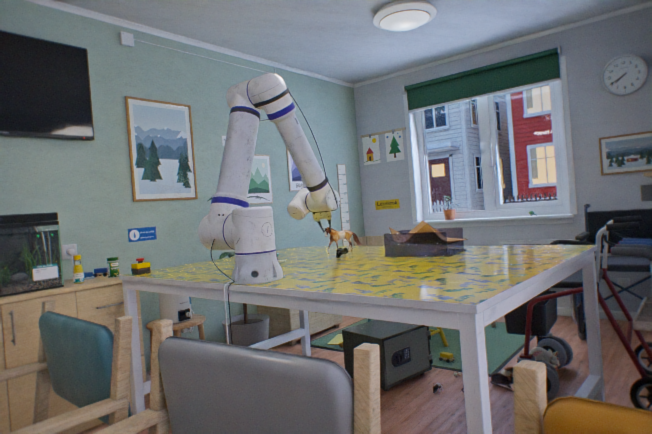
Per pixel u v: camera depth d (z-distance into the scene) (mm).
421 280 1509
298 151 2043
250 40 3586
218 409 849
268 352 797
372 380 691
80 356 1149
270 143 4085
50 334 1289
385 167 4935
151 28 3205
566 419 518
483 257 1960
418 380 2741
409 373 2701
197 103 3508
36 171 2628
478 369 1125
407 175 4775
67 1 2747
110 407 1024
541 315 2413
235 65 3822
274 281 1736
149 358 3093
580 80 3748
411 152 4720
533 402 566
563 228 3884
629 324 2491
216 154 3619
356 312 1365
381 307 1305
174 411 939
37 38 2603
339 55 4102
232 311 3655
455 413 2284
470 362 1137
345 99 5005
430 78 4560
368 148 5036
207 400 864
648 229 3302
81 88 2774
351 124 5066
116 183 2985
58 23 2765
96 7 2850
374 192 5038
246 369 800
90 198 2852
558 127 3976
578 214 3808
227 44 3632
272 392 767
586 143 3745
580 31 3729
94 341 1085
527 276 1434
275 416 768
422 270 1725
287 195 4217
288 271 1994
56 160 2713
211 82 3621
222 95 3699
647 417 478
